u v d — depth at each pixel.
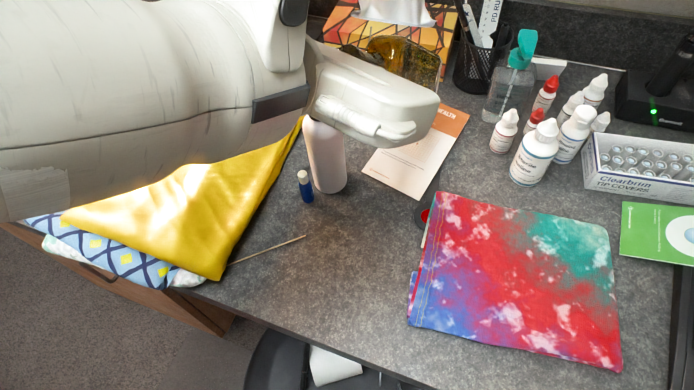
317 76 0.264
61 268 1.451
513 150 0.632
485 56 0.636
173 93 0.159
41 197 0.135
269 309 0.513
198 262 0.516
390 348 0.477
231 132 0.200
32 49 0.121
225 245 0.532
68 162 0.134
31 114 0.121
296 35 0.219
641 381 0.443
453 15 0.716
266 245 0.564
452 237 0.545
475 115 0.678
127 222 0.525
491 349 0.470
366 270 0.535
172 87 0.159
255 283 0.534
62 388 1.223
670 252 0.503
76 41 0.132
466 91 0.704
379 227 0.570
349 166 0.633
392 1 0.698
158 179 0.181
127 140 0.147
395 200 0.593
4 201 0.127
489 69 0.657
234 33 0.193
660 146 0.575
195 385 1.201
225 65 0.186
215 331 1.122
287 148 0.646
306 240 0.565
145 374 1.230
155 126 0.156
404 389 0.677
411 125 0.257
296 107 0.233
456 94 0.709
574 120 0.549
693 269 0.493
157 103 0.154
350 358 0.497
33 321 1.346
